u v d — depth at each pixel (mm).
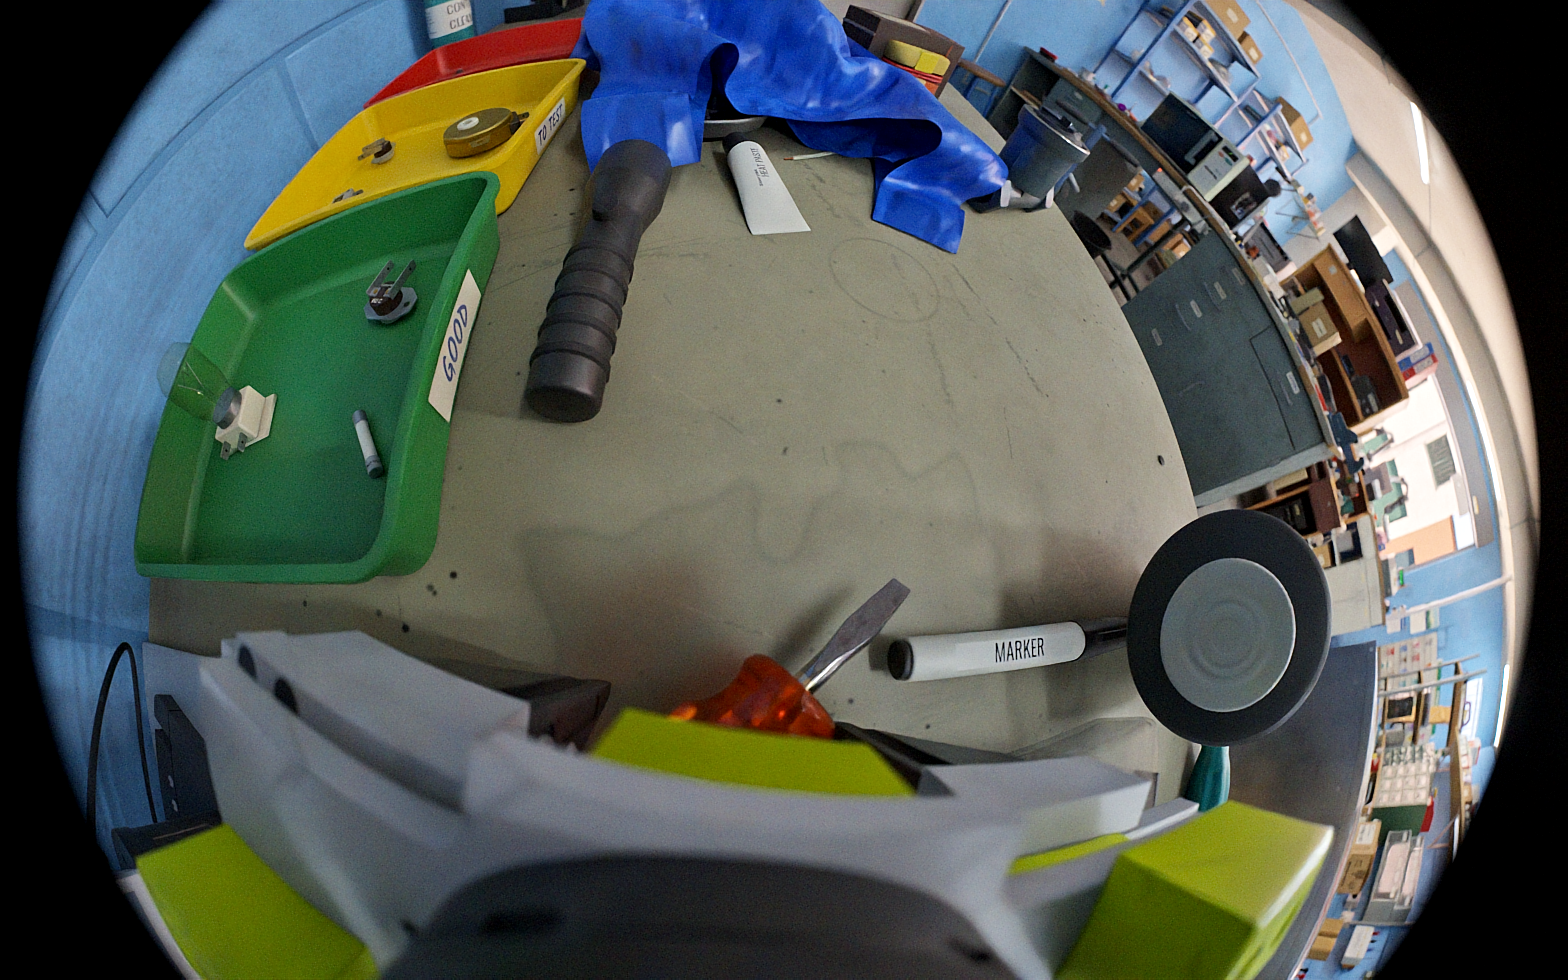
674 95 150
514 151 131
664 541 137
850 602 145
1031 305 223
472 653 112
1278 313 642
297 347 114
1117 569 179
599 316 128
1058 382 206
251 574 63
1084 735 149
